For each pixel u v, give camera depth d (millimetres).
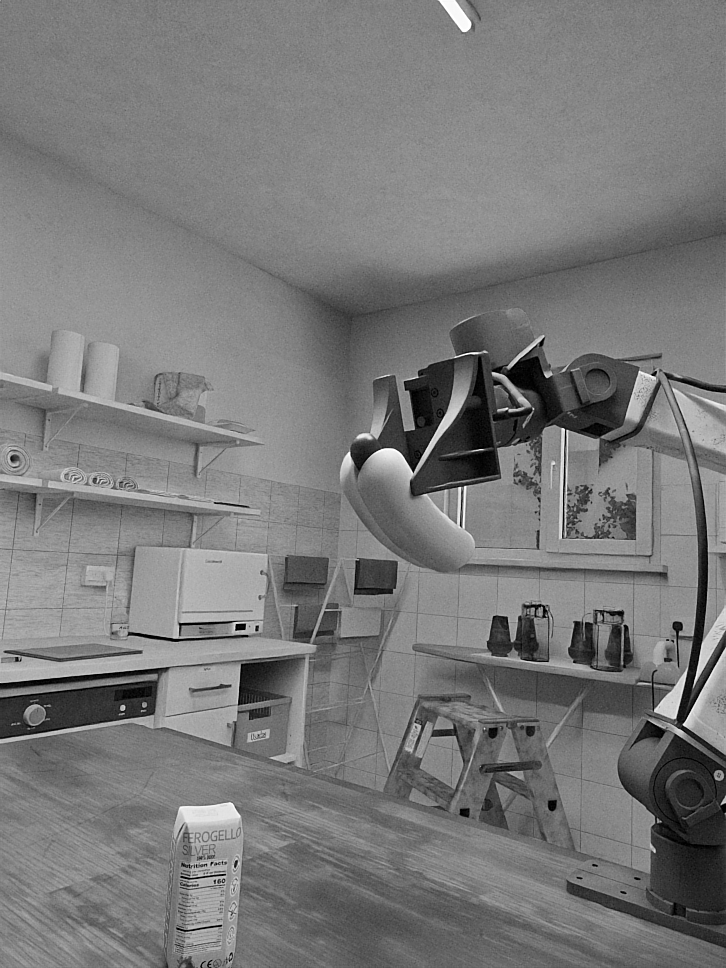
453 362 561
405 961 514
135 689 2074
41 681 1902
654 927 588
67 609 2509
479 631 3187
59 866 639
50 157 2497
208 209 2796
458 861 697
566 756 2883
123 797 829
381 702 3459
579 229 2791
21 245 2408
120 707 2032
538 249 2978
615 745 2773
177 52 1947
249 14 1798
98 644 2240
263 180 2562
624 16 1741
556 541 3045
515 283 3298
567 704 2906
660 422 630
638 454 2881
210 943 476
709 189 2468
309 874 649
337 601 3704
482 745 2051
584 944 553
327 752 3621
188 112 2201
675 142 2218
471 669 3188
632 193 2517
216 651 2310
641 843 2674
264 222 2875
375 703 3480
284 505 3421
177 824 496
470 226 2813
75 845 687
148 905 576
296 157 2407
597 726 2823
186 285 2972
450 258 3106
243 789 881
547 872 684
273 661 2756
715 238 2784
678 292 2844
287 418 3453
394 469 499
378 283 3418
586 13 1738
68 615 2512
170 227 2913
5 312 2359
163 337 2870
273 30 1847
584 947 549
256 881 629
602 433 673
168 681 2130
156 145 2386
